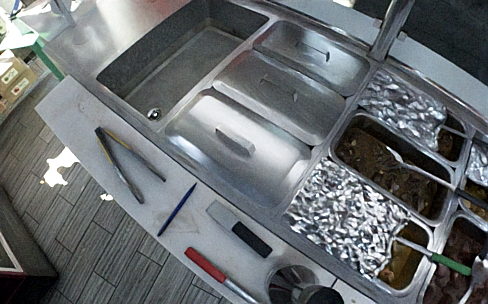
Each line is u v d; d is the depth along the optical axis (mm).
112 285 1276
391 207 506
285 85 609
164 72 896
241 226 489
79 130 617
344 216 503
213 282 465
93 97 661
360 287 449
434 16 1508
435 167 562
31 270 1064
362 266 460
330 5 798
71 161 1603
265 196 526
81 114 639
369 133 640
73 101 660
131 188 543
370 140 635
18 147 1672
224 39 956
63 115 641
